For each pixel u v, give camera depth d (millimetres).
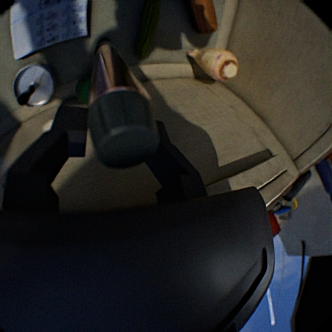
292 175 195
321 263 339
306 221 503
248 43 185
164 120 234
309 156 166
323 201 369
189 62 298
